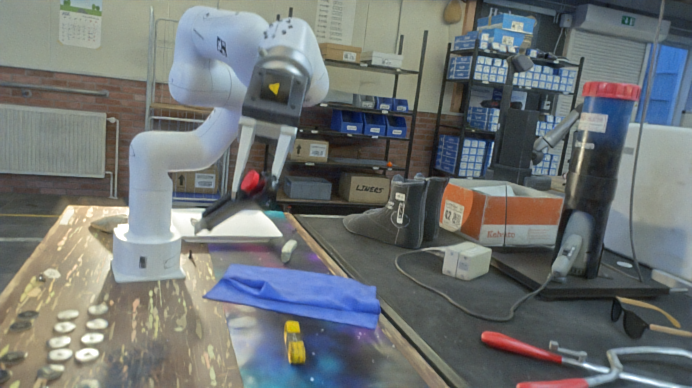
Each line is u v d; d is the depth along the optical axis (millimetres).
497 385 764
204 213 588
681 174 1423
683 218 1409
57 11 4545
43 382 632
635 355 919
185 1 4852
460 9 5569
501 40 5121
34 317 787
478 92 6037
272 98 589
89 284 935
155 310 860
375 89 5641
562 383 742
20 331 745
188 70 827
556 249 1369
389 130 4912
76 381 641
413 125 4953
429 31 5693
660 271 1406
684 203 1409
